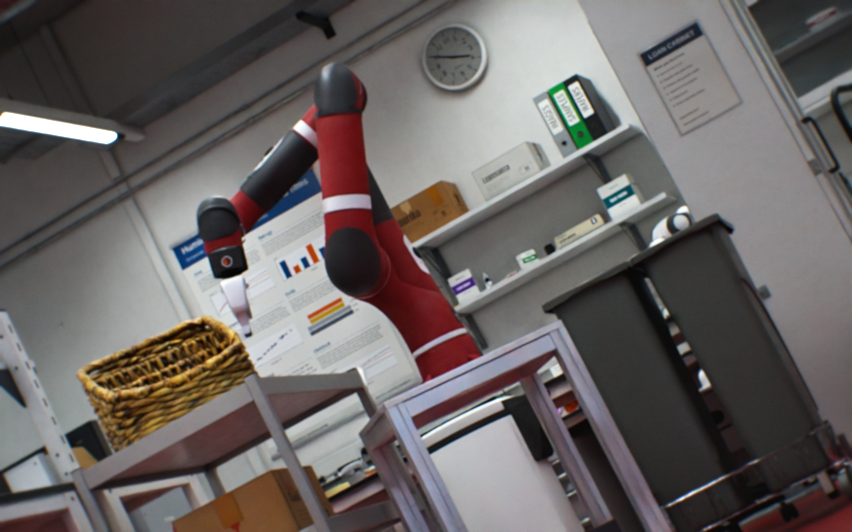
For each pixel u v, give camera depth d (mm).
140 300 10214
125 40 10260
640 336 5661
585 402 4459
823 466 5546
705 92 6486
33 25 10308
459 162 9741
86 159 10313
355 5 9907
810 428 5558
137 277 10221
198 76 9802
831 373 6359
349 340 9886
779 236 6412
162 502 9567
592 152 9355
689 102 6500
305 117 4668
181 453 4737
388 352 9827
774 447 5571
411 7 9786
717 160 6473
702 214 6484
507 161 9376
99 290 10281
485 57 9668
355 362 9875
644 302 5741
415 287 4606
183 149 10159
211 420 4368
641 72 6549
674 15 6520
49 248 10366
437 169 9773
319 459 9924
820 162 6713
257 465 9973
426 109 9793
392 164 9839
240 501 4464
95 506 4431
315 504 4300
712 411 9296
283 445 4323
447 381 4431
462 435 5590
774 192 6419
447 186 9525
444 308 4596
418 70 9808
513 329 9651
